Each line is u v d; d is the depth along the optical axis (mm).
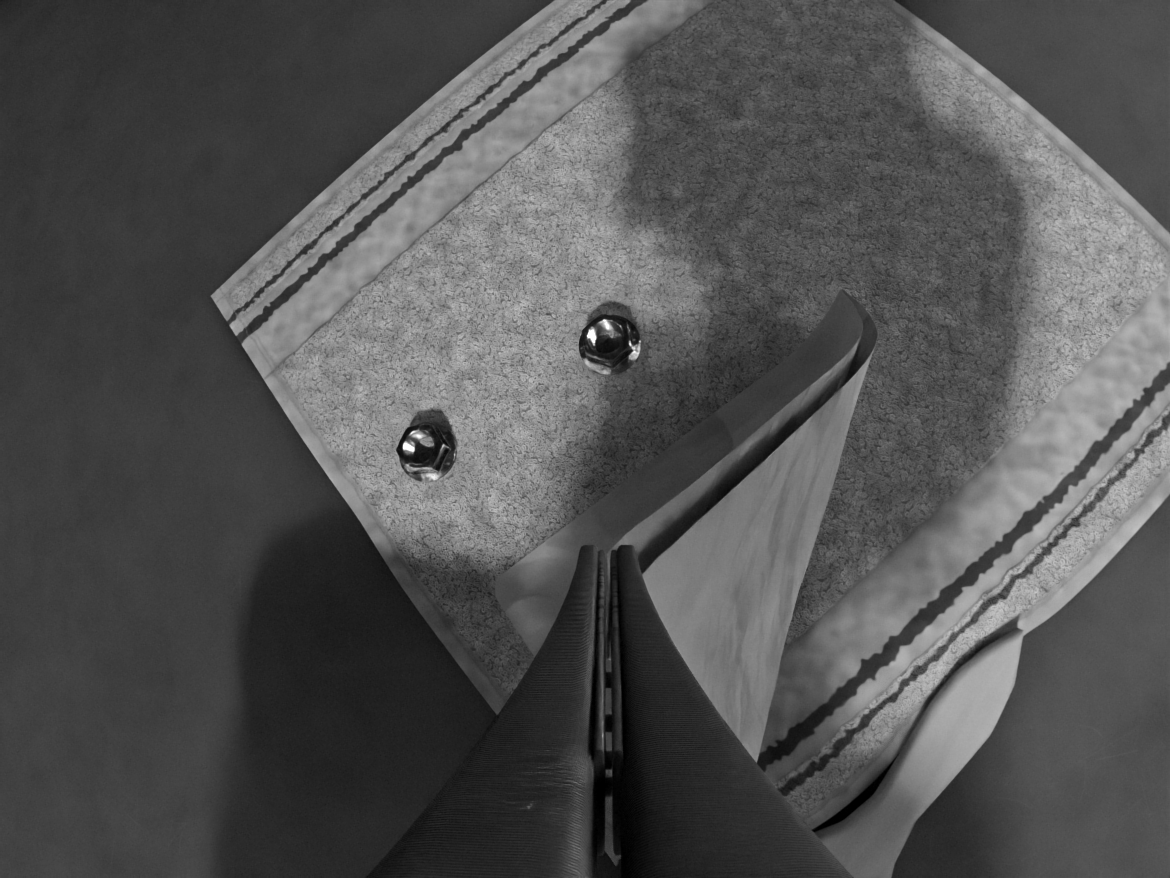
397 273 401
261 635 378
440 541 366
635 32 405
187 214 446
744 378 353
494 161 404
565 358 372
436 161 411
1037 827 290
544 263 385
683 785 81
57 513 422
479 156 407
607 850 321
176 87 475
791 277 359
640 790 82
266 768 363
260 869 353
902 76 369
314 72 450
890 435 335
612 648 112
